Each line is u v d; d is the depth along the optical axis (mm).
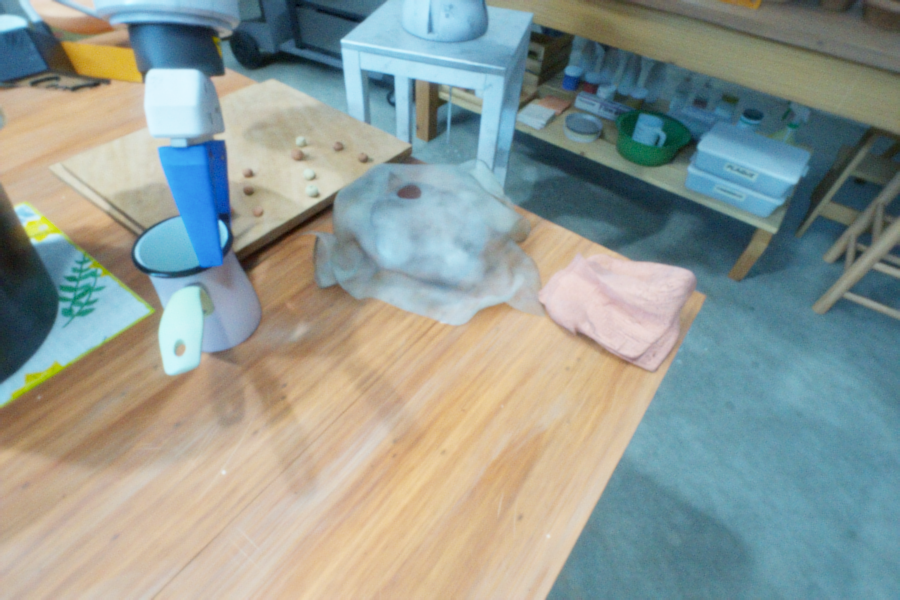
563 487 388
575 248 582
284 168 613
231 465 386
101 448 389
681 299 458
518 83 1287
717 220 1888
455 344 477
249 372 444
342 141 663
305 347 465
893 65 1088
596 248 584
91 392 422
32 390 420
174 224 425
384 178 658
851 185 2106
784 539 1101
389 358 462
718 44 1295
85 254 531
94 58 339
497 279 540
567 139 1850
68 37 1675
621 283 465
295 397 429
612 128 1926
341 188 593
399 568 343
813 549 1090
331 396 431
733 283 1655
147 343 459
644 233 1811
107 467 379
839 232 1877
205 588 329
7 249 396
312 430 409
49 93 765
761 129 2406
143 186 574
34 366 435
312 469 387
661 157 1708
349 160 633
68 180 597
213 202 353
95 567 334
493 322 498
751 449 1246
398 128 1487
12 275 403
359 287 521
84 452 386
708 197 1641
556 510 375
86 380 429
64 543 342
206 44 350
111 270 519
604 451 410
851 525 1130
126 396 421
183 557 340
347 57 1039
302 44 2406
